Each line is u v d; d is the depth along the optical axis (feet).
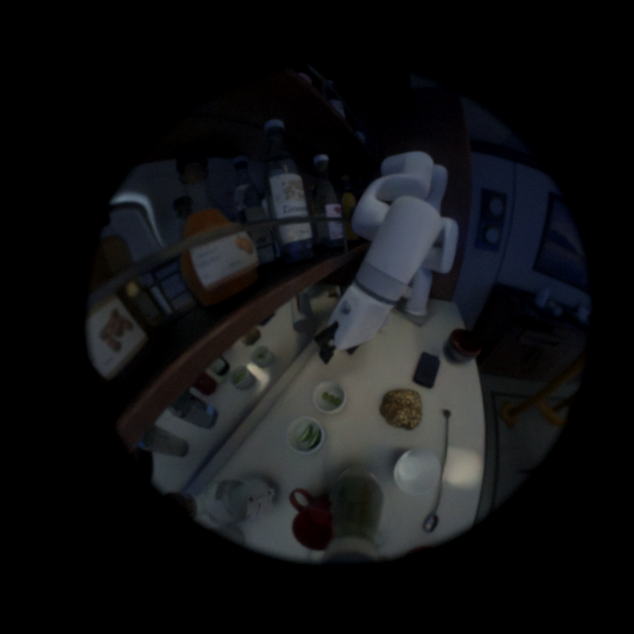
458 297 3.511
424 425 0.748
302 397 1.119
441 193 0.886
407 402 0.843
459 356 1.016
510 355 2.063
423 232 0.383
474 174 1.395
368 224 0.609
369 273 0.531
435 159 0.956
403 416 0.786
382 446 0.695
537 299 1.479
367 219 0.590
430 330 1.605
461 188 1.038
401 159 0.622
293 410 1.010
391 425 0.802
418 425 0.737
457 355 1.035
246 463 0.564
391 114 0.684
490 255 2.305
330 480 0.522
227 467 0.488
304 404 1.058
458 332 1.225
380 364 1.333
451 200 1.231
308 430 0.802
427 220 0.356
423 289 1.614
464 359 0.985
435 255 1.228
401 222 0.396
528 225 1.139
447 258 1.134
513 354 1.989
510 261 1.975
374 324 0.704
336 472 0.571
